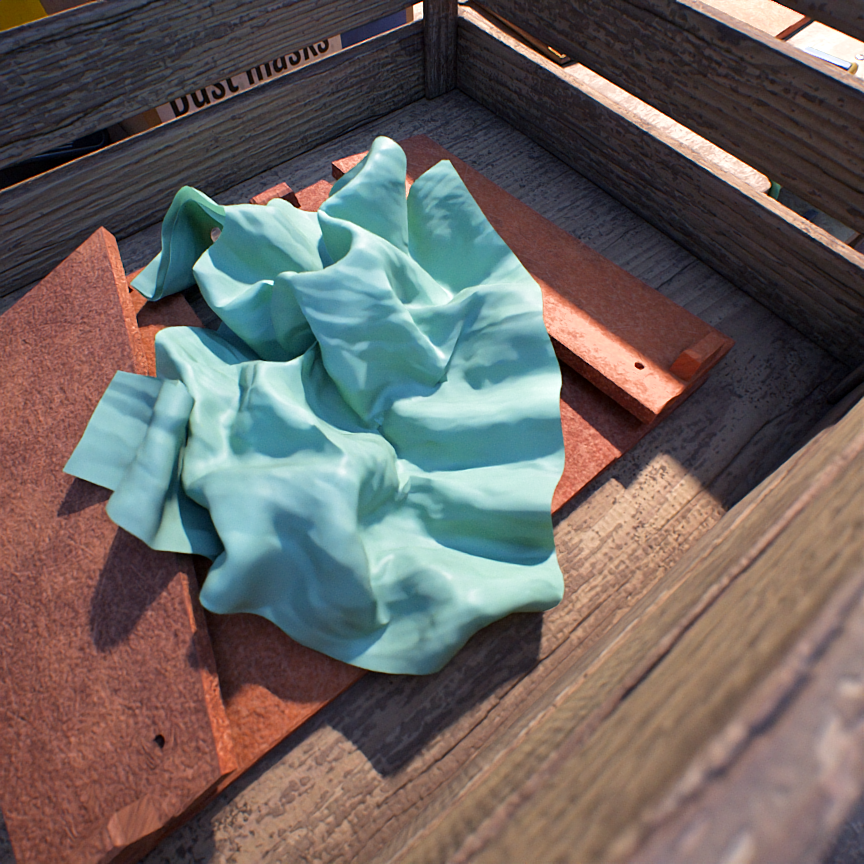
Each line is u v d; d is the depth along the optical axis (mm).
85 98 288
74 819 184
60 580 222
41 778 193
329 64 365
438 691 226
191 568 219
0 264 318
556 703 179
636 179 350
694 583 158
